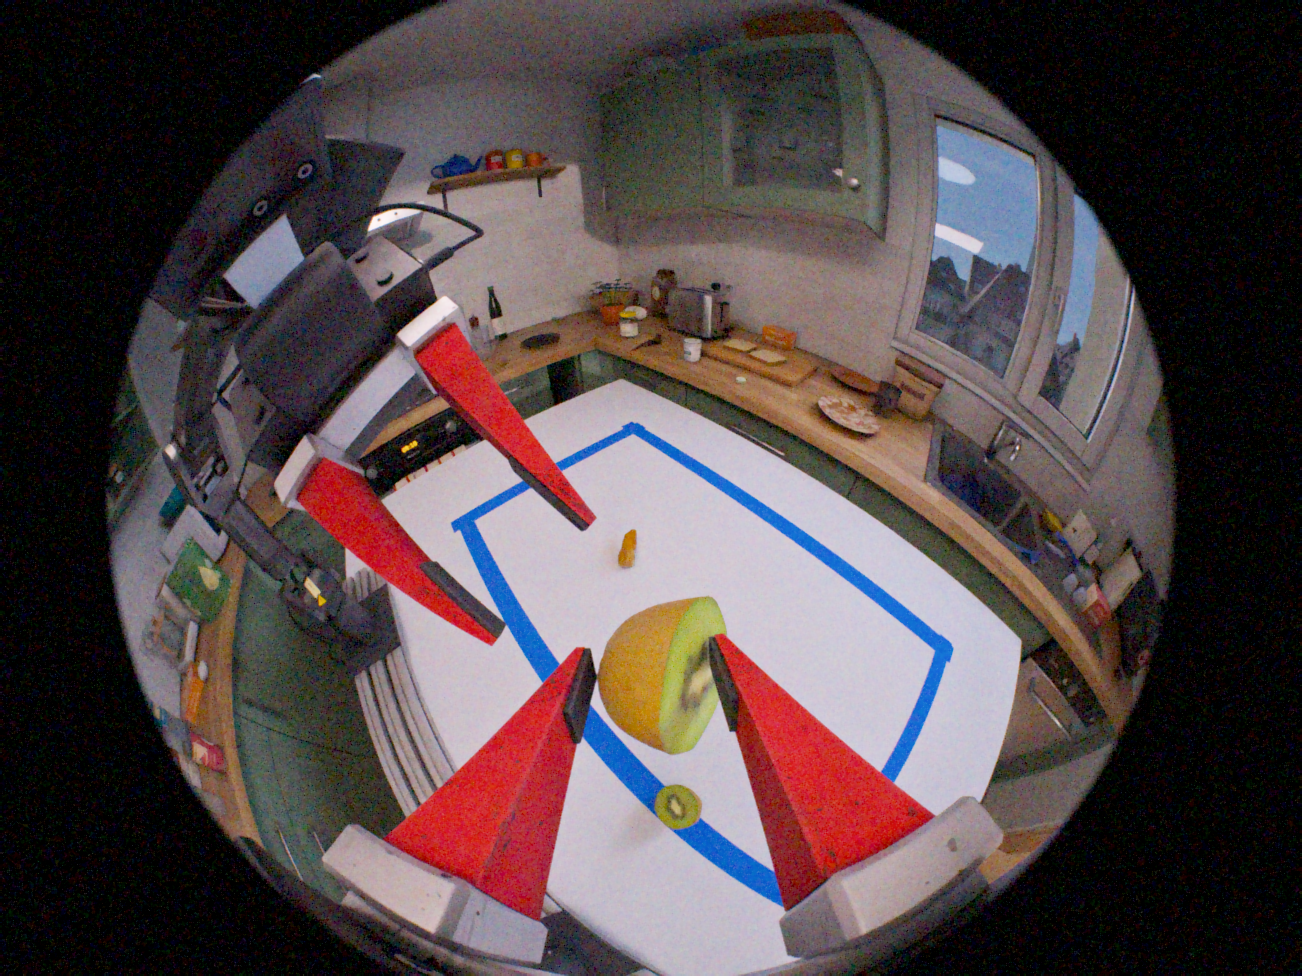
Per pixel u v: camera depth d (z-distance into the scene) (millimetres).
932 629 349
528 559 509
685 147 585
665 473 651
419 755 251
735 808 233
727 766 276
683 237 1162
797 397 773
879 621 384
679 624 78
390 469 856
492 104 470
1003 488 530
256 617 399
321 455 61
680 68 297
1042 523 381
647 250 1363
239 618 312
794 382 807
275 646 436
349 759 451
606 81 560
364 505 70
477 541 537
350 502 65
